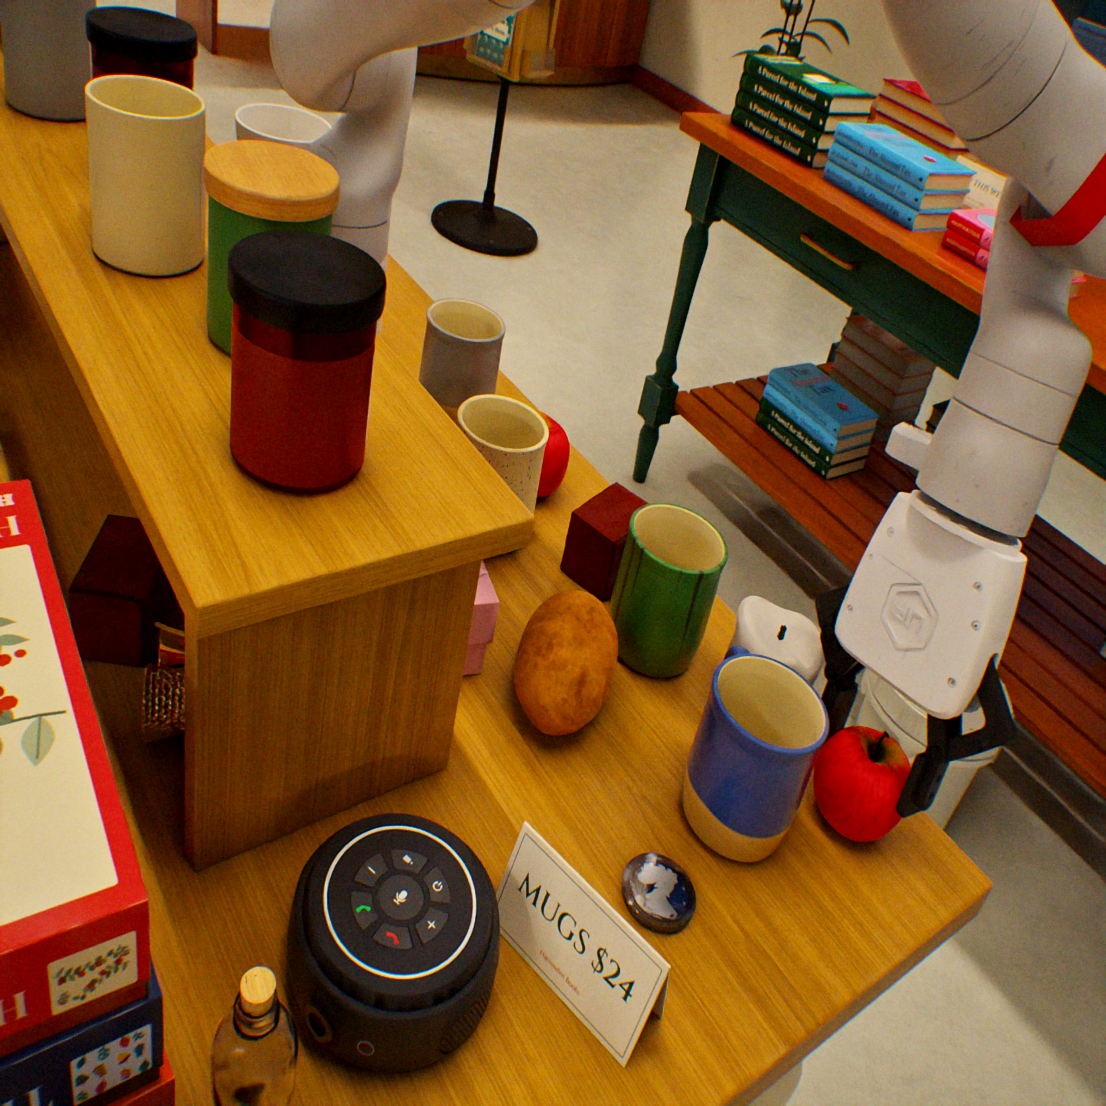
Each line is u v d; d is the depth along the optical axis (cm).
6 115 83.2
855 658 68.9
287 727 57.0
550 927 57.5
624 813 68.7
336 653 56.6
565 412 275.8
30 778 41.0
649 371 307.0
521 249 352.8
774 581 236.8
